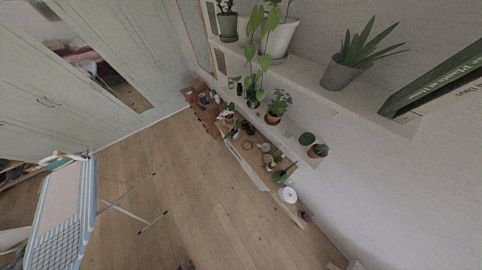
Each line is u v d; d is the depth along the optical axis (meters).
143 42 1.561
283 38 0.356
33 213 1.590
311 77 0.374
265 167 0.972
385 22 0.271
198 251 1.305
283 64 0.433
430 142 0.319
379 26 0.280
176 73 2.024
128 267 1.255
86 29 1.181
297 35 0.432
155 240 1.375
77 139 1.774
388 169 0.440
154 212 1.539
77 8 1.079
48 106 1.347
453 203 0.350
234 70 0.931
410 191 0.423
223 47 0.568
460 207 0.343
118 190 1.719
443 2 0.212
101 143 2.041
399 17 0.254
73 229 0.780
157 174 1.835
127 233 1.423
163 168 1.889
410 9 0.239
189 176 1.796
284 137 0.647
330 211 0.969
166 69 1.885
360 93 0.318
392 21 0.263
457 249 0.407
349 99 0.306
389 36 0.277
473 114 0.248
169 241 1.364
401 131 0.242
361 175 0.546
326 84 0.326
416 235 0.497
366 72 0.342
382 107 0.273
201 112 1.447
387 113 0.259
